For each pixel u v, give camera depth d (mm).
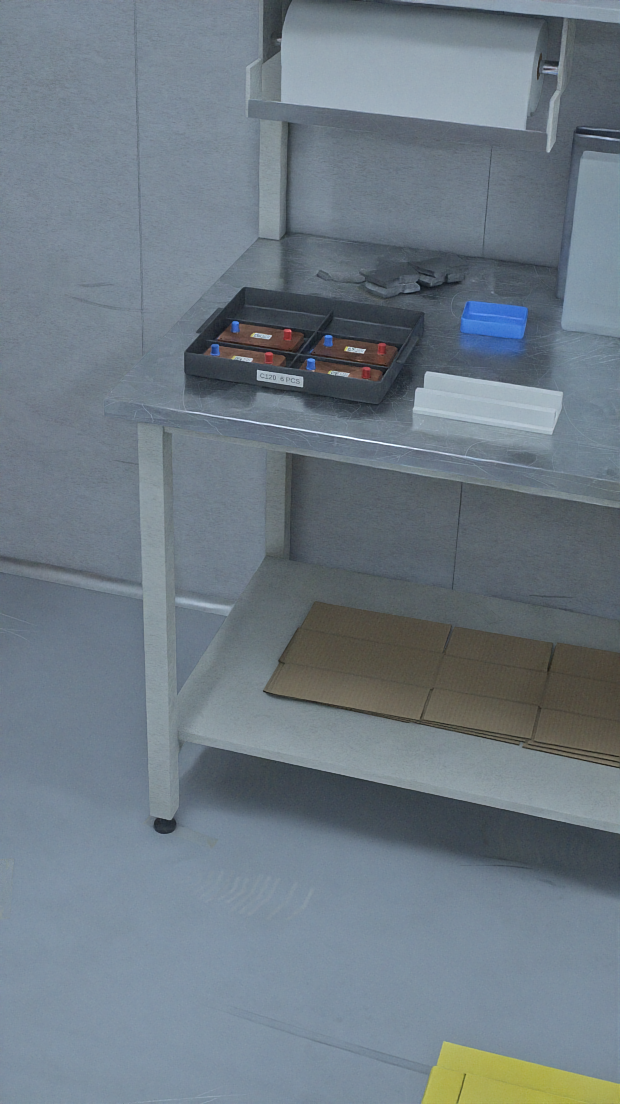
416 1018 2392
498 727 2672
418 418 2229
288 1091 2267
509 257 2769
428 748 2635
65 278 3054
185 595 3352
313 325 2490
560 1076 910
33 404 3224
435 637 2897
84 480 3282
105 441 3217
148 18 2743
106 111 2854
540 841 2742
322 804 2811
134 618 3299
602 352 2443
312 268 2710
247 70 2461
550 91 2604
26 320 3128
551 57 2575
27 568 3437
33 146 2932
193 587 3337
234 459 3147
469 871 2673
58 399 3199
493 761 2610
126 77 2810
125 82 2815
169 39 2751
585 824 2504
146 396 2265
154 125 2840
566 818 2509
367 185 2780
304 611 2978
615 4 2241
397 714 2696
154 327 3050
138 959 2480
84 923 2543
